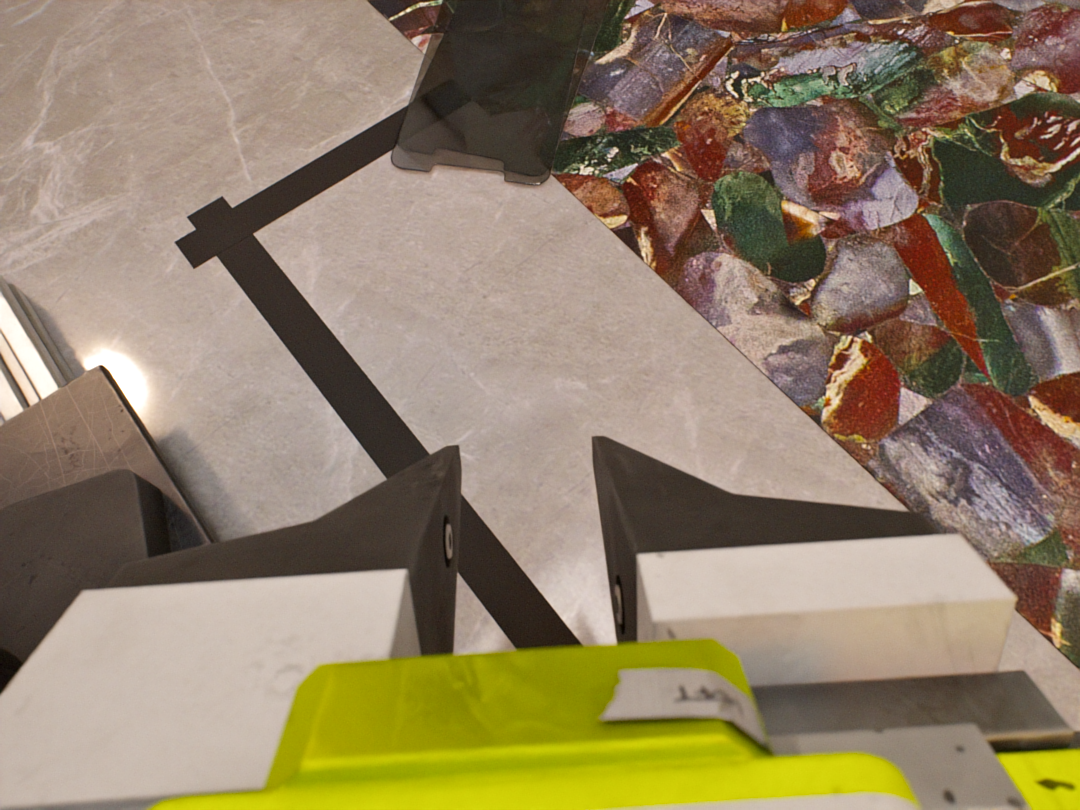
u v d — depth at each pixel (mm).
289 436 257
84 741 68
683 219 289
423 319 275
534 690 54
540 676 56
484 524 242
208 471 253
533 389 262
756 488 245
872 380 258
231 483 251
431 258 287
